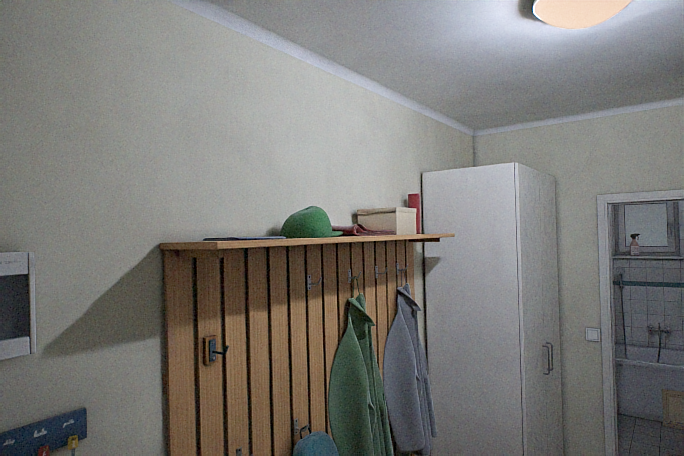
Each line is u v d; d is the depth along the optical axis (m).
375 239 1.787
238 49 1.585
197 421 1.409
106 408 1.187
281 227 1.734
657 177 2.771
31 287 0.980
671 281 4.782
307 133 1.874
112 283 1.208
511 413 2.392
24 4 1.061
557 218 3.102
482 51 1.908
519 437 2.369
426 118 2.791
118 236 1.225
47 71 1.096
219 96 1.513
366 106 2.243
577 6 1.388
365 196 2.213
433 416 2.369
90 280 1.163
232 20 1.554
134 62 1.276
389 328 2.327
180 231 1.379
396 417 2.285
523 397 2.357
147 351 1.283
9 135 1.030
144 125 1.294
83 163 1.157
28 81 1.063
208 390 1.423
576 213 3.033
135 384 1.252
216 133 1.499
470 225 2.514
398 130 2.500
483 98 2.588
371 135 2.273
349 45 1.811
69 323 1.120
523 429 2.359
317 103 1.932
